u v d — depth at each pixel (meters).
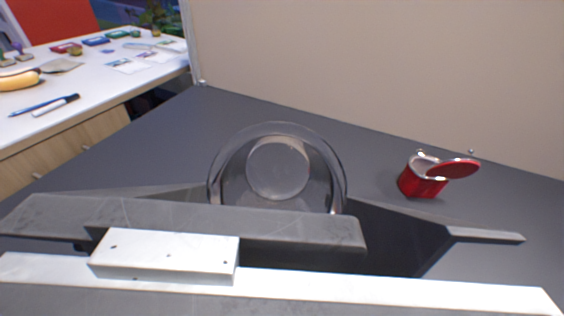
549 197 0.504
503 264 0.381
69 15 1.253
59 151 0.642
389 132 0.633
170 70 0.895
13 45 0.822
